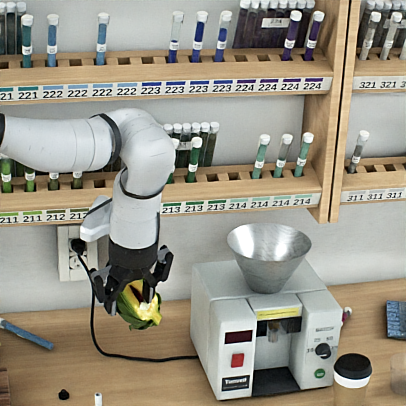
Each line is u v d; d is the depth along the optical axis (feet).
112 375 5.195
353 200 5.628
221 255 6.049
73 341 5.504
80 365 5.265
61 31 5.097
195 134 5.310
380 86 5.363
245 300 5.014
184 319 5.846
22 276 5.692
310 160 5.668
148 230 4.176
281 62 5.196
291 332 5.045
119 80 4.861
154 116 5.469
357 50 5.426
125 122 3.908
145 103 5.419
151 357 5.404
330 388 5.207
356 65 5.297
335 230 6.229
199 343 5.321
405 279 6.533
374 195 5.645
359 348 5.632
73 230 5.507
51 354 5.348
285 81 5.156
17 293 5.729
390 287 6.408
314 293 5.127
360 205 6.207
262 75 5.085
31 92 4.763
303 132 5.765
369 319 5.975
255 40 5.238
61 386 5.049
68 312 5.823
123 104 5.382
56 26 5.077
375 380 5.304
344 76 5.237
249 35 5.194
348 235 6.277
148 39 5.267
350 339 5.728
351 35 5.144
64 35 5.112
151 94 4.982
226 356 4.873
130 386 5.105
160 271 4.630
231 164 5.744
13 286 5.701
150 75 4.907
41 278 5.736
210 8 5.299
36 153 3.555
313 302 5.030
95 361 5.317
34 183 5.144
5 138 3.498
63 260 5.567
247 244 5.237
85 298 5.885
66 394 4.943
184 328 5.742
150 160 3.825
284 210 6.050
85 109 5.325
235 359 4.867
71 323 5.699
